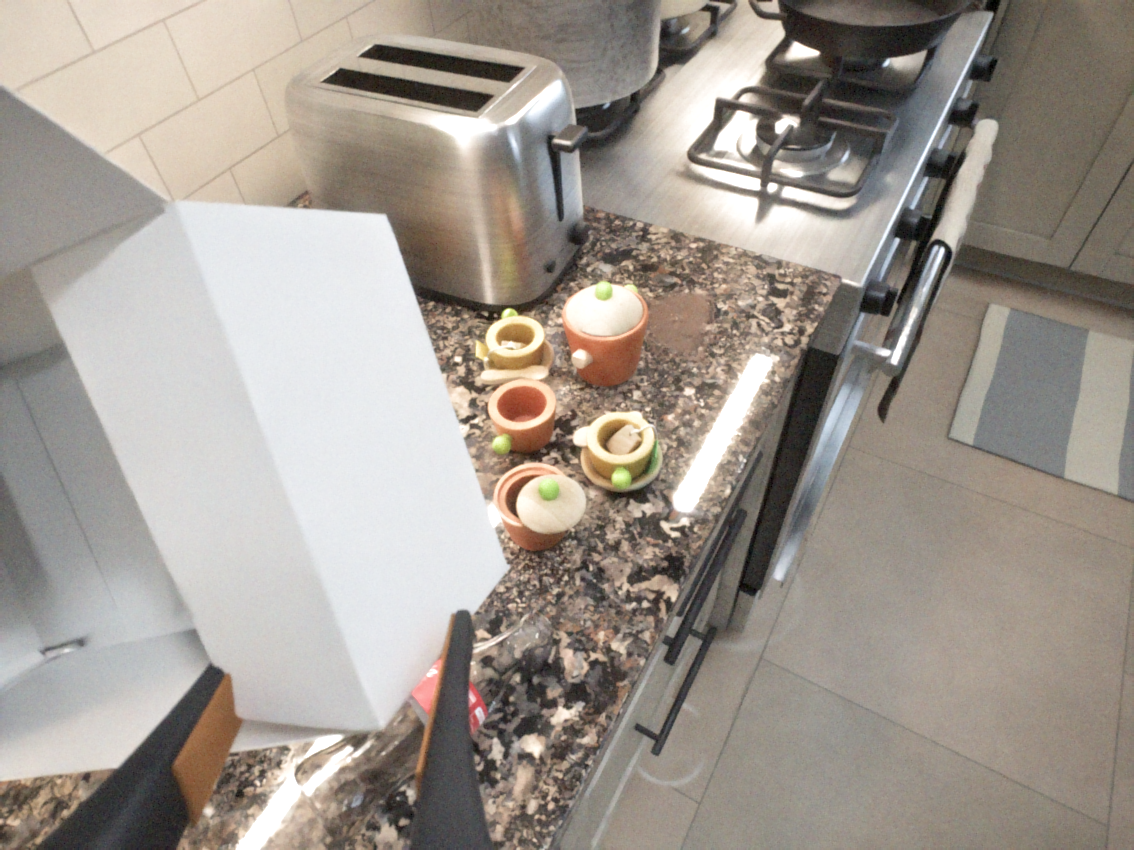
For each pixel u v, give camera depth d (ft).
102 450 0.801
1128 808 3.960
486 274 2.231
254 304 0.450
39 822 1.451
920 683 4.459
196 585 0.477
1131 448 5.475
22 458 0.835
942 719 4.316
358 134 2.053
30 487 0.843
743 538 3.801
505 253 2.161
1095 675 4.427
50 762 0.598
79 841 0.375
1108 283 6.418
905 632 4.673
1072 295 6.620
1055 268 6.560
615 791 3.642
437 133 1.937
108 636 0.868
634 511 1.843
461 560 0.615
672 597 1.684
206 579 0.474
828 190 2.691
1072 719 4.272
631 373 2.110
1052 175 5.887
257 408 0.431
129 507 0.811
